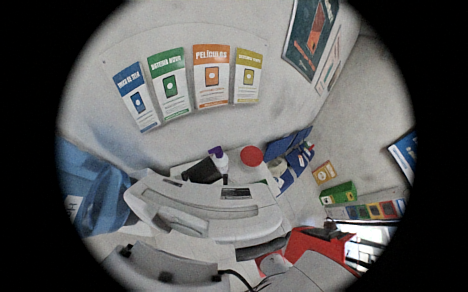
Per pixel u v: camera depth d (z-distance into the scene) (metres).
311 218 0.549
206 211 0.051
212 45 0.076
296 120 0.642
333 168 0.667
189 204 0.054
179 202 0.051
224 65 0.136
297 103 0.424
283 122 0.556
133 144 0.143
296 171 0.826
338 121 0.489
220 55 0.107
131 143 0.133
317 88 0.318
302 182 1.096
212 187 0.086
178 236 0.377
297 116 0.585
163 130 0.218
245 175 0.427
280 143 0.611
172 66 0.079
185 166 0.416
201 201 0.060
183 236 0.406
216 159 0.320
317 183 1.011
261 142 0.656
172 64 0.075
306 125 1.003
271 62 0.161
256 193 0.078
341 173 0.474
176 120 0.226
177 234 0.395
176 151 0.335
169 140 0.267
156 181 0.063
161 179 0.072
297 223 0.576
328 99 0.537
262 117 0.417
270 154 0.654
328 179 0.746
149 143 0.205
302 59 0.126
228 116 0.328
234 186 0.092
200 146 0.395
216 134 0.381
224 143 0.462
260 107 0.352
